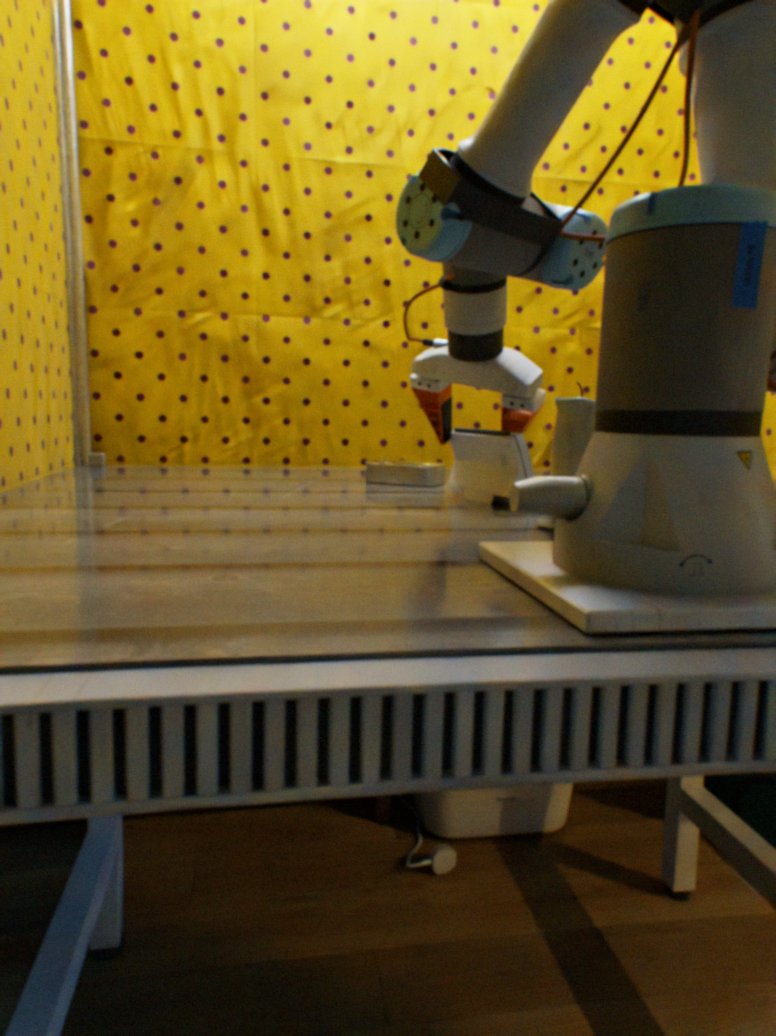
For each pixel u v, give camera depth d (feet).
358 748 0.969
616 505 1.329
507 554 1.558
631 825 5.351
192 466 3.818
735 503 1.271
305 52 3.652
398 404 3.985
